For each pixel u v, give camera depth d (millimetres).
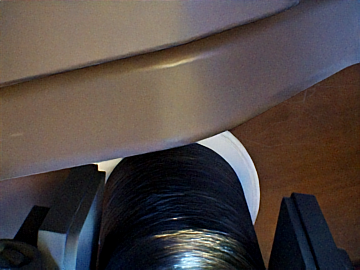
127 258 138
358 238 212
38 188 199
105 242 154
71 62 88
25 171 108
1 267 106
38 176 198
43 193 199
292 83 116
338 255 121
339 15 124
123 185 170
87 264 138
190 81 102
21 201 200
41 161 107
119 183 174
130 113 103
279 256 145
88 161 108
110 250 146
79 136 105
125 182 171
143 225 143
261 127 198
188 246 136
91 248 142
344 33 125
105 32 87
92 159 107
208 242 137
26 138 106
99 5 86
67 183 136
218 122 106
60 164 108
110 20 87
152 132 104
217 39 104
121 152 107
